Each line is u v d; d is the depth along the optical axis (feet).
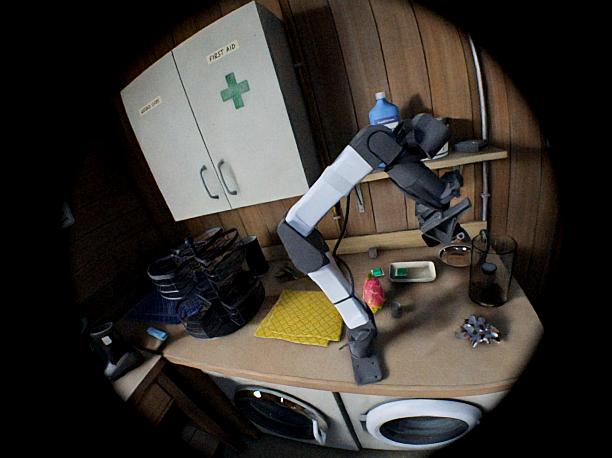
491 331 1.709
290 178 2.598
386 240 3.396
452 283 2.464
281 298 3.041
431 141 1.157
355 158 1.208
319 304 2.745
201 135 2.634
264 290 3.126
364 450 3.287
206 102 2.413
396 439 2.597
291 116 2.342
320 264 1.470
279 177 2.628
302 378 1.952
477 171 2.677
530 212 2.688
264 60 2.066
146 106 2.614
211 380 3.174
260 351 2.358
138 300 4.135
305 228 1.409
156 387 2.532
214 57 2.150
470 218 2.973
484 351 1.661
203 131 2.594
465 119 2.449
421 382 1.627
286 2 2.303
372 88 2.575
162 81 2.406
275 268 3.894
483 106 2.271
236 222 4.082
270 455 3.528
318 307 2.703
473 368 1.574
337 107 2.779
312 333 2.360
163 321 3.266
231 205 3.000
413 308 2.325
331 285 1.626
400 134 1.266
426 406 2.033
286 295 3.070
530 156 2.387
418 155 1.205
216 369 2.311
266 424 3.231
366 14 2.194
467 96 2.327
